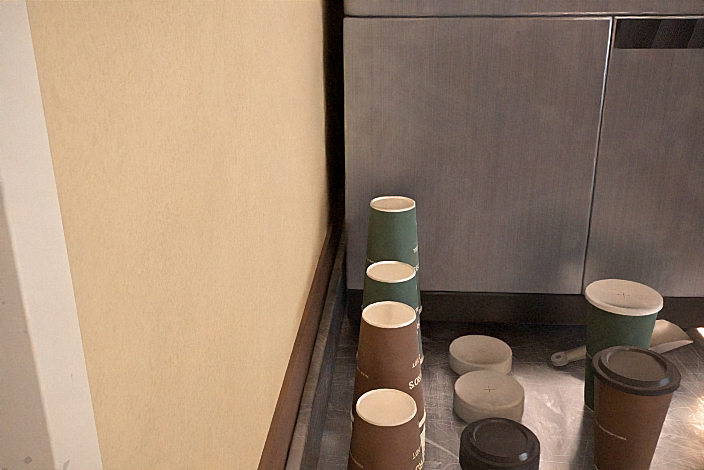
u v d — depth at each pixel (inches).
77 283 10.07
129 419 12.11
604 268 43.14
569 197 41.72
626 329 34.50
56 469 9.10
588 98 39.61
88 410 9.96
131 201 12.04
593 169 41.03
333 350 40.64
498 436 33.28
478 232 42.90
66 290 9.24
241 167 20.29
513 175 41.49
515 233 42.76
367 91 40.35
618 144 40.40
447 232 43.05
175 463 14.67
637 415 30.36
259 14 22.48
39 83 8.93
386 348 30.40
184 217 15.01
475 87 39.84
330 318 39.23
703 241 42.08
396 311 31.58
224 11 18.08
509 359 40.77
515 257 43.31
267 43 23.88
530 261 43.33
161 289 13.63
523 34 38.64
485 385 37.83
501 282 43.97
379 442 26.74
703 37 38.03
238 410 20.41
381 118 40.85
